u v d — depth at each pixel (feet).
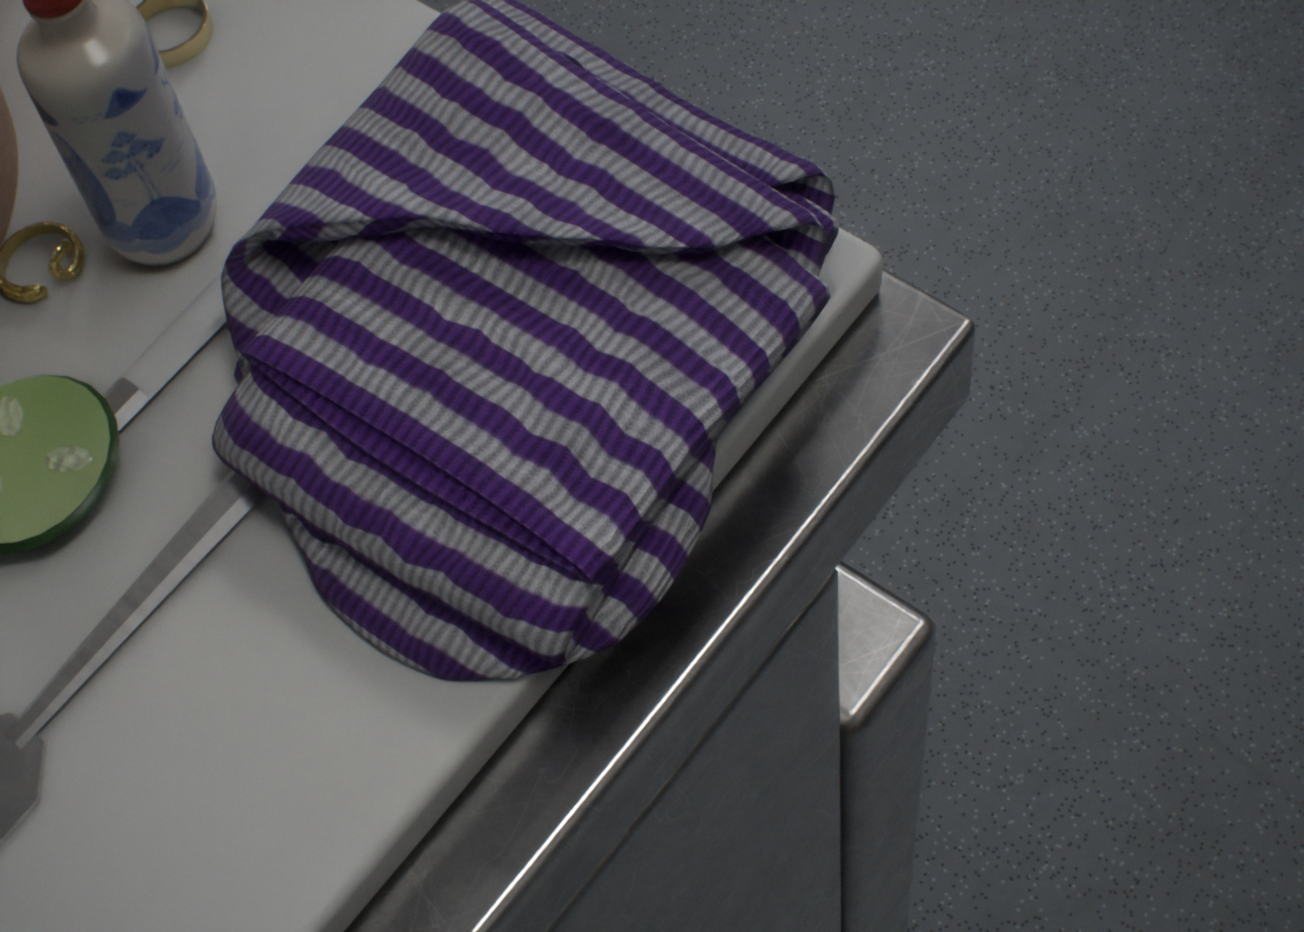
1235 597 4.233
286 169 1.378
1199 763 4.055
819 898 1.897
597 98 1.247
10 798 1.155
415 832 1.149
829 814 1.729
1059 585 4.293
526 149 1.229
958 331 1.312
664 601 1.235
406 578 1.159
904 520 4.411
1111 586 4.278
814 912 1.915
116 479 1.265
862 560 4.373
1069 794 4.055
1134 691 4.152
